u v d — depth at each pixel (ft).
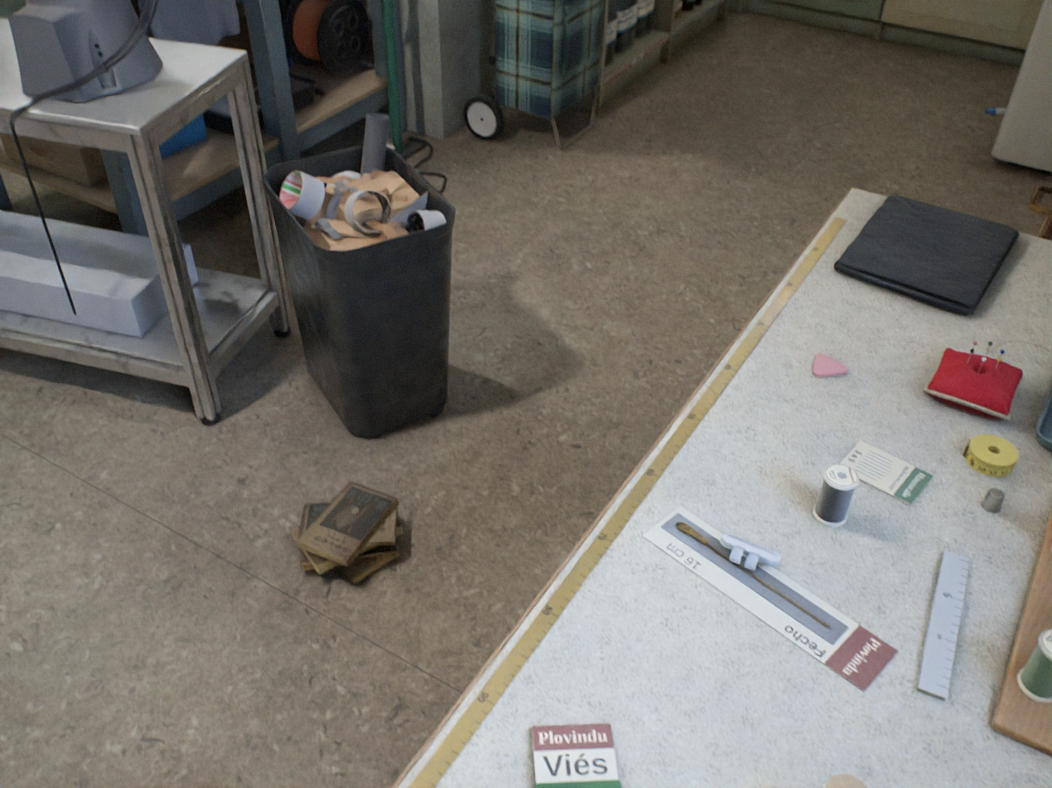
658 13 12.169
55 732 5.201
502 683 2.583
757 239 9.185
